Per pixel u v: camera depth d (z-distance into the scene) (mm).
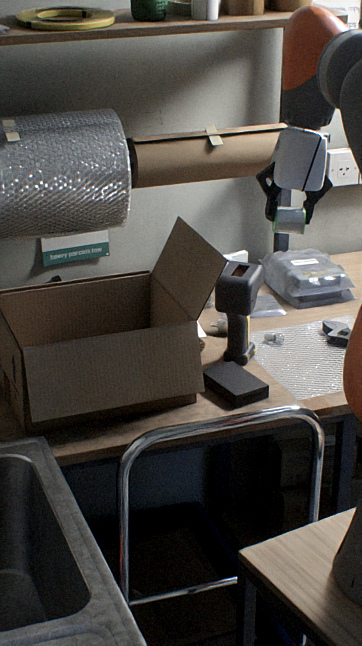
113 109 2560
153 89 2575
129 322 2372
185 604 2612
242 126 2686
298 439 2842
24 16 2270
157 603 2612
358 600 1847
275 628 2561
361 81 1705
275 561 1951
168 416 2151
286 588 1886
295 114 2124
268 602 2911
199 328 2493
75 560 1638
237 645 2052
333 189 2838
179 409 2175
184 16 2355
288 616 1877
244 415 2078
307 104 2103
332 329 2448
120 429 2107
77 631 1502
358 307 2605
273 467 2864
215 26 2300
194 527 2904
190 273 2203
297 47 2071
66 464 2034
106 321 2351
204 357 2372
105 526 2905
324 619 1817
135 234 2699
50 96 2499
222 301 2261
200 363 2130
